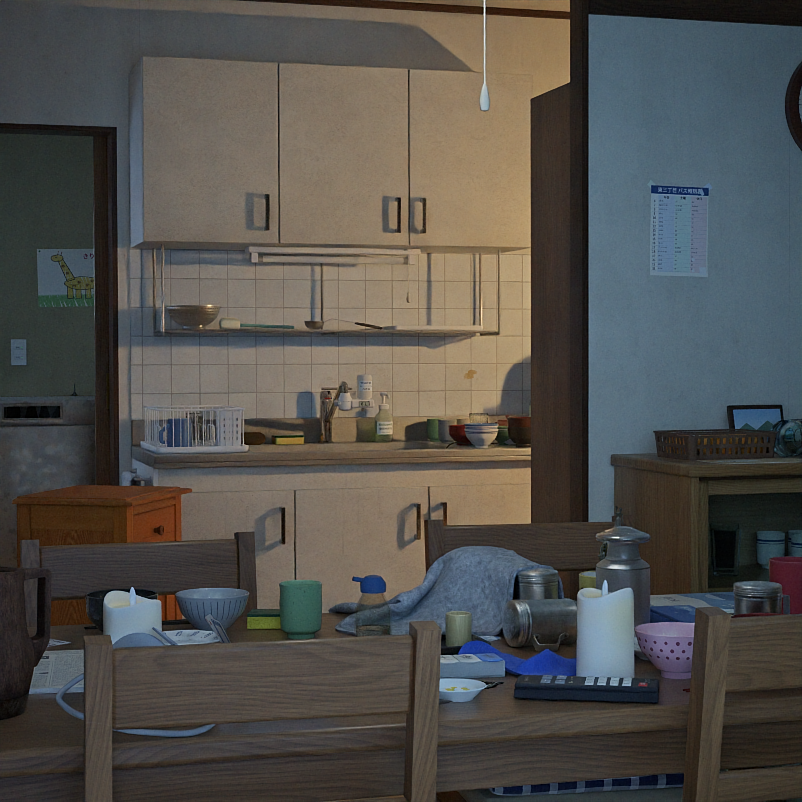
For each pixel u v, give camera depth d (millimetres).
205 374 5775
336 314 5901
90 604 2483
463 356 6038
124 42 5673
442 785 2004
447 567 2644
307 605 2499
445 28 5992
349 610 2725
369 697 1829
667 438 3667
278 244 5523
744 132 3920
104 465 5823
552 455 4183
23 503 4453
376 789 1981
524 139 5703
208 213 5405
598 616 2121
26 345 7689
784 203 3954
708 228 3900
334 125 5515
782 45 3941
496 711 1996
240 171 5431
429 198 5613
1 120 5566
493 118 5670
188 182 5384
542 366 4244
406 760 1871
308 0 5828
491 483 5488
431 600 2619
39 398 6239
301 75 5479
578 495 3847
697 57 3881
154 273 5689
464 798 2698
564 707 2017
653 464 3606
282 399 5854
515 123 5692
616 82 3825
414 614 2615
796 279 3968
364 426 5921
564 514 4109
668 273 3873
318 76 5495
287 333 5853
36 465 5958
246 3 5787
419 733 1840
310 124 5492
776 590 2367
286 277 5847
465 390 6043
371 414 5946
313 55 5859
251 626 2599
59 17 5610
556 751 2044
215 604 2508
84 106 5641
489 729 1955
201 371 5771
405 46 5952
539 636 2413
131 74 5595
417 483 5417
